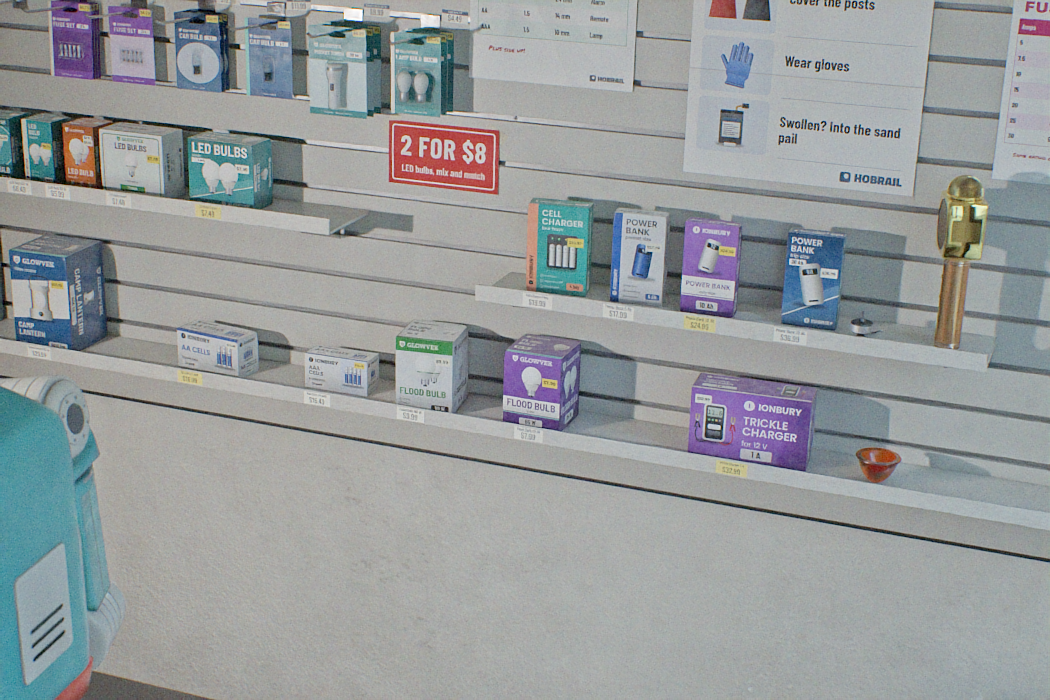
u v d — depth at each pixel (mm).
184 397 3161
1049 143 2442
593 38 2642
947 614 2759
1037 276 2514
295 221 2766
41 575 1407
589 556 2973
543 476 2954
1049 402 2566
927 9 2444
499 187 2786
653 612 2962
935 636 2780
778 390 2641
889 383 2649
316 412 3063
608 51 2640
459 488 3026
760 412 2624
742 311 2650
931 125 2497
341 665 3254
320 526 3166
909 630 2793
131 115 3003
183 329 2987
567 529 2971
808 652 2875
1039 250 2498
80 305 3062
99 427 3284
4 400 1417
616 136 2683
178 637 3383
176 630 3379
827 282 2549
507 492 2992
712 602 2912
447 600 3114
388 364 2983
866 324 2514
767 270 2663
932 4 2439
